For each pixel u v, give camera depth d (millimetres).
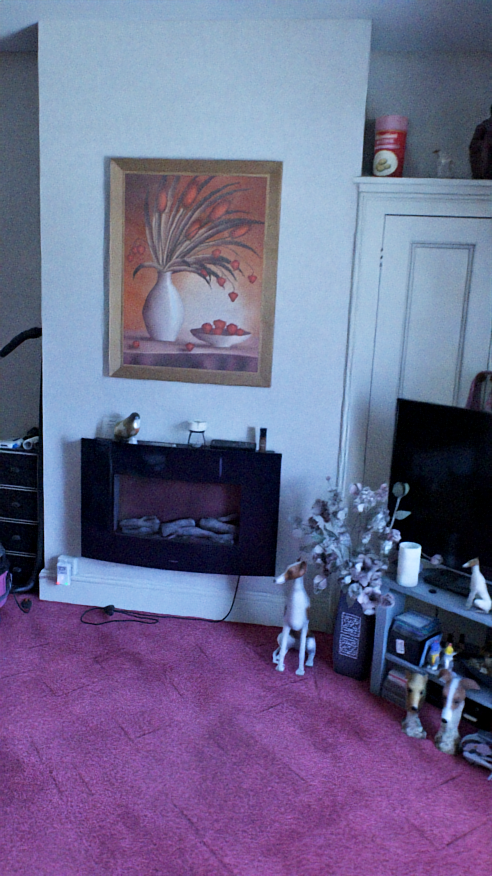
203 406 3108
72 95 2936
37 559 3383
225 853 1904
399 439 2726
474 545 2539
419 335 2911
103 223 3019
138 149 2937
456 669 2583
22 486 3381
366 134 3121
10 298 3518
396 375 2946
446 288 2860
